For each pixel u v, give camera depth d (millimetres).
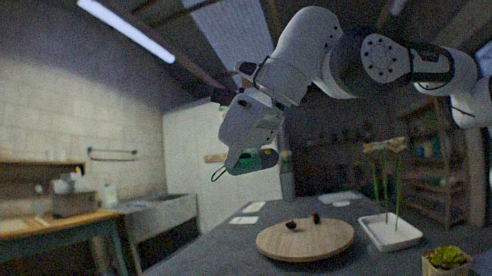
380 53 185
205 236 822
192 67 2506
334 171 4014
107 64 2014
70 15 1378
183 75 3527
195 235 2630
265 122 311
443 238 1365
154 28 2281
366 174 3802
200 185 2773
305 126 4281
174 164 2936
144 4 1836
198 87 3958
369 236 548
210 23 2447
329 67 252
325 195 1382
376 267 376
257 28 2600
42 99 1178
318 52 279
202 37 2682
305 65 283
